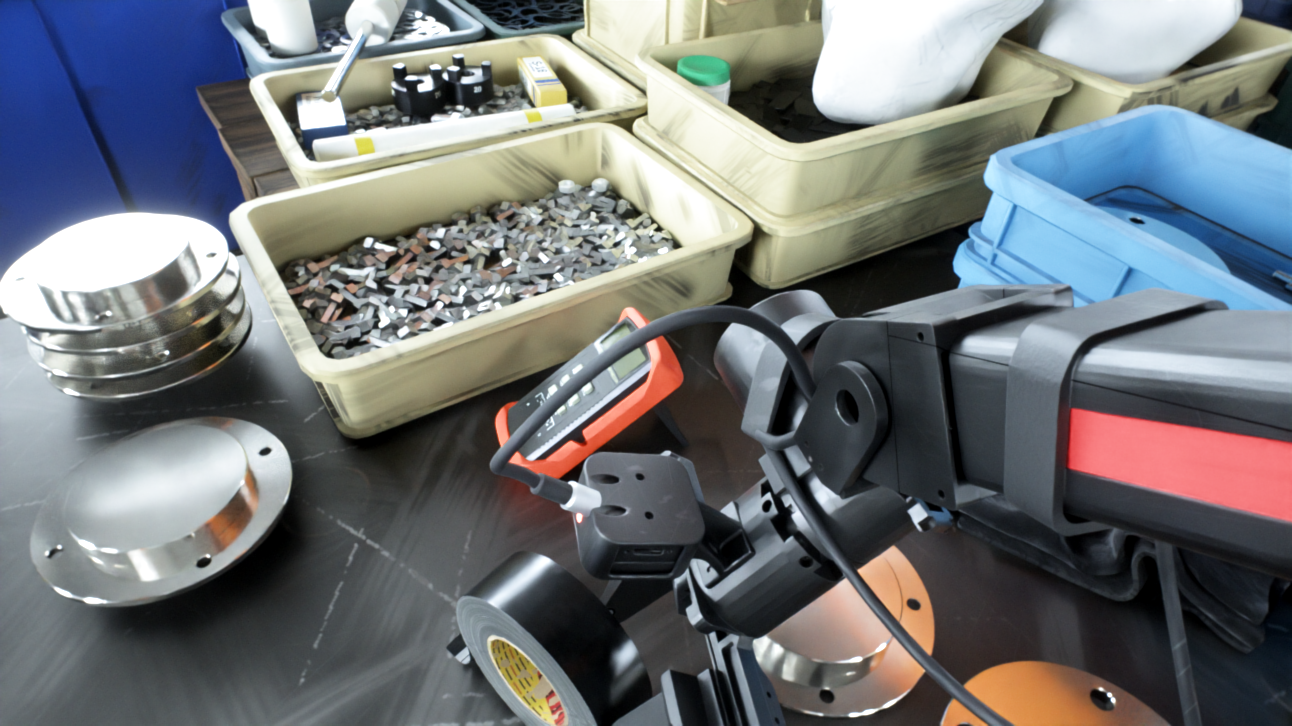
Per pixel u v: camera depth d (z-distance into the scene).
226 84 1.166
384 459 0.624
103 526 0.508
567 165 0.914
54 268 0.604
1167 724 0.471
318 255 0.798
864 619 0.510
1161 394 0.174
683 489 0.325
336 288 0.758
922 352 0.237
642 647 0.512
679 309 0.772
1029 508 0.215
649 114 0.908
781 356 0.329
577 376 0.255
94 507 0.519
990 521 0.586
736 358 0.357
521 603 0.400
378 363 0.580
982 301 0.271
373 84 1.044
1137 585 0.545
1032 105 0.873
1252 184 0.730
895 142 0.782
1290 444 0.153
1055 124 0.958
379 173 0.798
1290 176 0.703
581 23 1.186
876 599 0.298
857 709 0.481
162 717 0.463
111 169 1.241
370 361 0.579
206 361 0.658
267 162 0.988
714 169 0.829
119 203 1.278
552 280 0.783
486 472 0.618
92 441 0.623
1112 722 0.470
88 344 0.599
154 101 1.216
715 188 0.812
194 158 1.301
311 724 0.464
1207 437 0.168
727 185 0.810
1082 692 0.484
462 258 0.803
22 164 1.169
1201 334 0.181
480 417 0.664
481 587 0.422
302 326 0.606
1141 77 0.954
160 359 0.632
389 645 0.504
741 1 0.839
